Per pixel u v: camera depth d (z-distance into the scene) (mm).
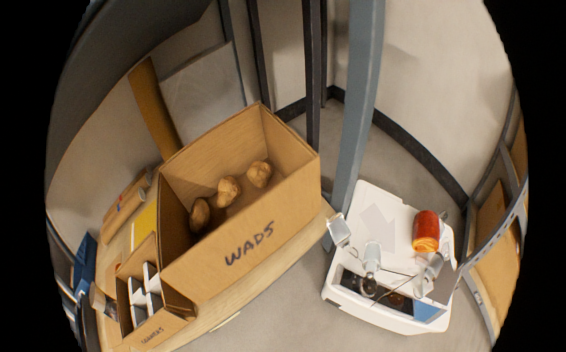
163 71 454
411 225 356
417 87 595
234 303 289
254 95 833
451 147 512
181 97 351
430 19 307
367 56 155
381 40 144
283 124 327
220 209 418
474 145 345
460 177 492
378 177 744
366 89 182
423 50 450
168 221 263
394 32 549
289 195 252
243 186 455
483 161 297
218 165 412
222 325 450
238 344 412
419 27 396
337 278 305
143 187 489
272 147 436
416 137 734
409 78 617
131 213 434
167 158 531
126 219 420
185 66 332
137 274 254
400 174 736
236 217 208
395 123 842
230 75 431
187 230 352
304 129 1018
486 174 286
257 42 615
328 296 406
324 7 676
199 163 371
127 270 224
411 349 289
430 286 247
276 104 960
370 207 410
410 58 549
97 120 265
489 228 196
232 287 309
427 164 714
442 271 220
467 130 371
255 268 331
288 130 320
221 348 399
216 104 422
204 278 218
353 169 281
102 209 411
